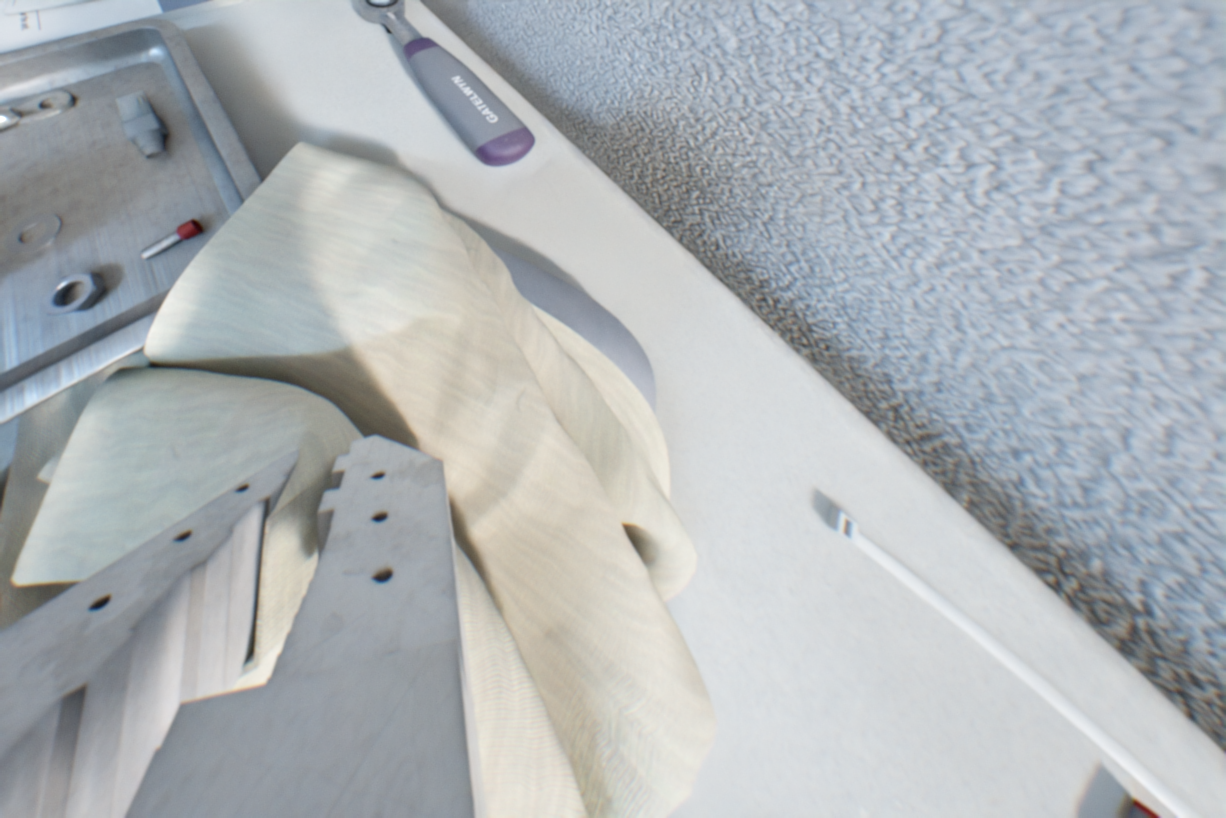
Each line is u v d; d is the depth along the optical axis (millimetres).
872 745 83
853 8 112
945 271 124
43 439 106
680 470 111
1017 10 88
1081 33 83
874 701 87
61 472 93
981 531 107
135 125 169
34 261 138
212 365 113
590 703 74
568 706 75
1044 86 90
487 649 66
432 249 121
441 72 190
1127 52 80
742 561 100
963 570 101
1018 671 90
